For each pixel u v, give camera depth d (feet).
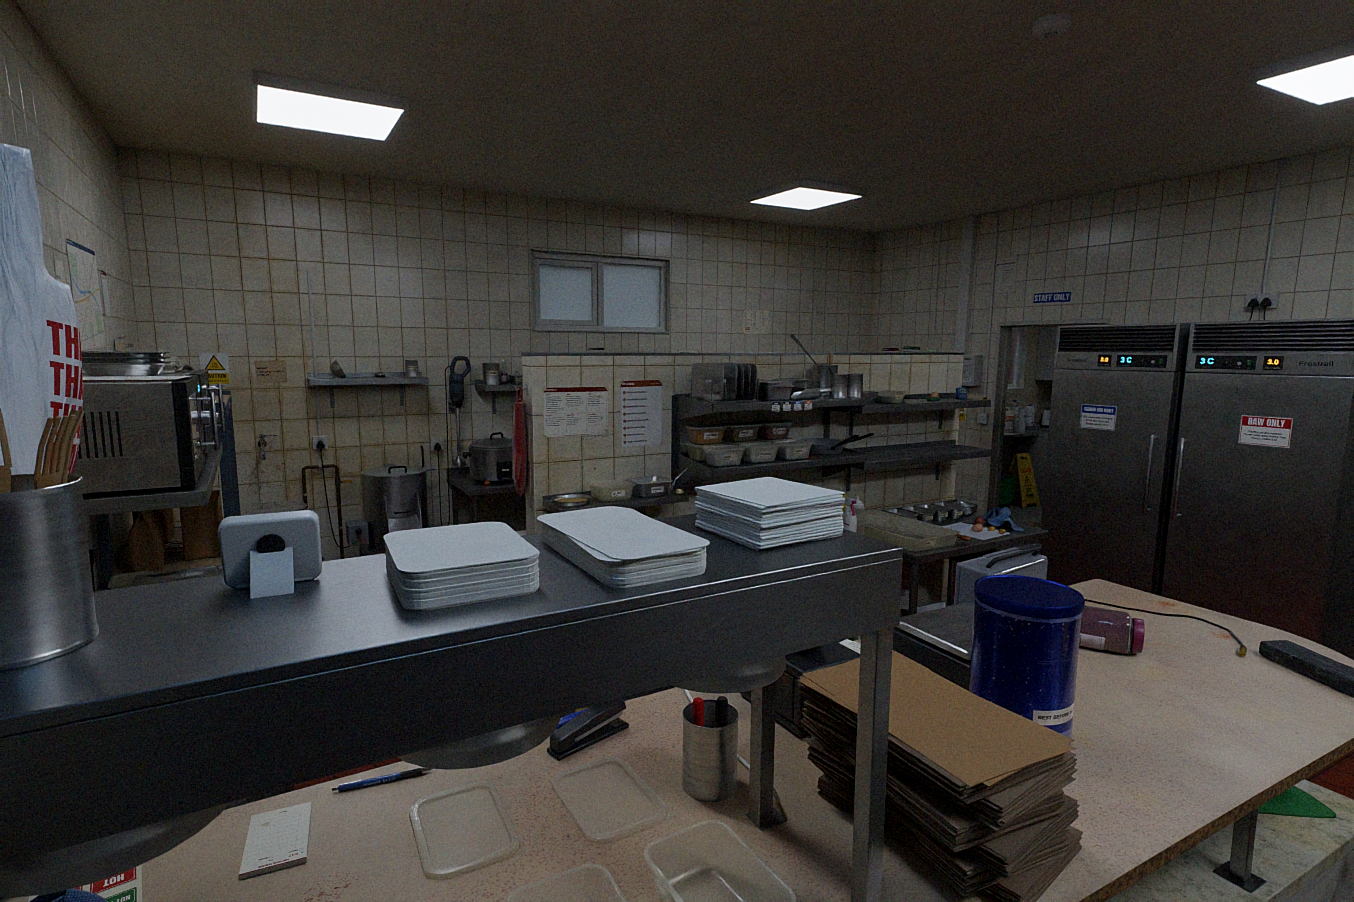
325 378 15.213
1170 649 5.288
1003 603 3.755
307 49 8.962
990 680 3.862
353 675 1.660
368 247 15.829
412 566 1.916
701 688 2.420
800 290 21.861
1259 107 11.062
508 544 2.131
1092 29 8.308
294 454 15.632
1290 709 4.446
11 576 1.547
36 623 1.586
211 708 1.528
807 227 21.681
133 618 1.844
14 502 1.538
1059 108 10.998
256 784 1.590
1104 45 8.745
